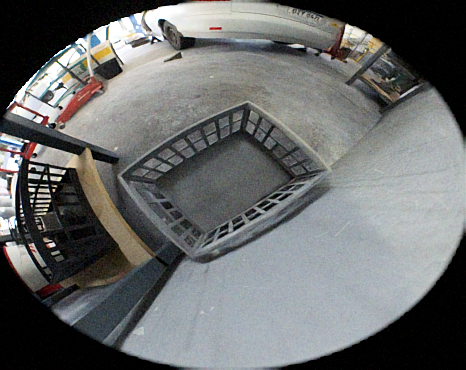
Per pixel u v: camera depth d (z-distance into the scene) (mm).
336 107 492
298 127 475
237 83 498
